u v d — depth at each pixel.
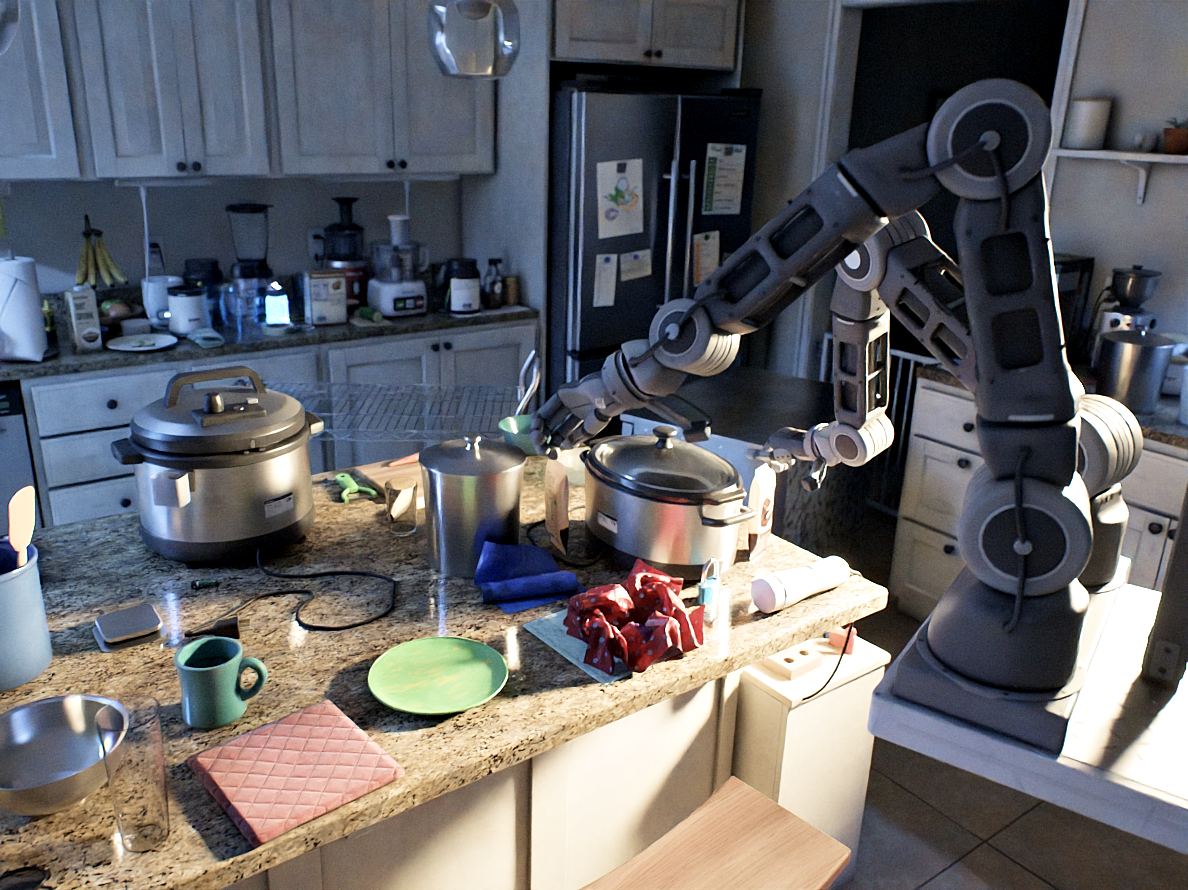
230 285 3.484
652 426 3.030
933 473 3.171
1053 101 3.299
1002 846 2.385
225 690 1.252
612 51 3.735
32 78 2.944
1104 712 0.971
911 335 6.011
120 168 3.148
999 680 0.929
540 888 1.810
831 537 3.279
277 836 1.075
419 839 1.614
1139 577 2.685
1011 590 0.914
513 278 3.907
